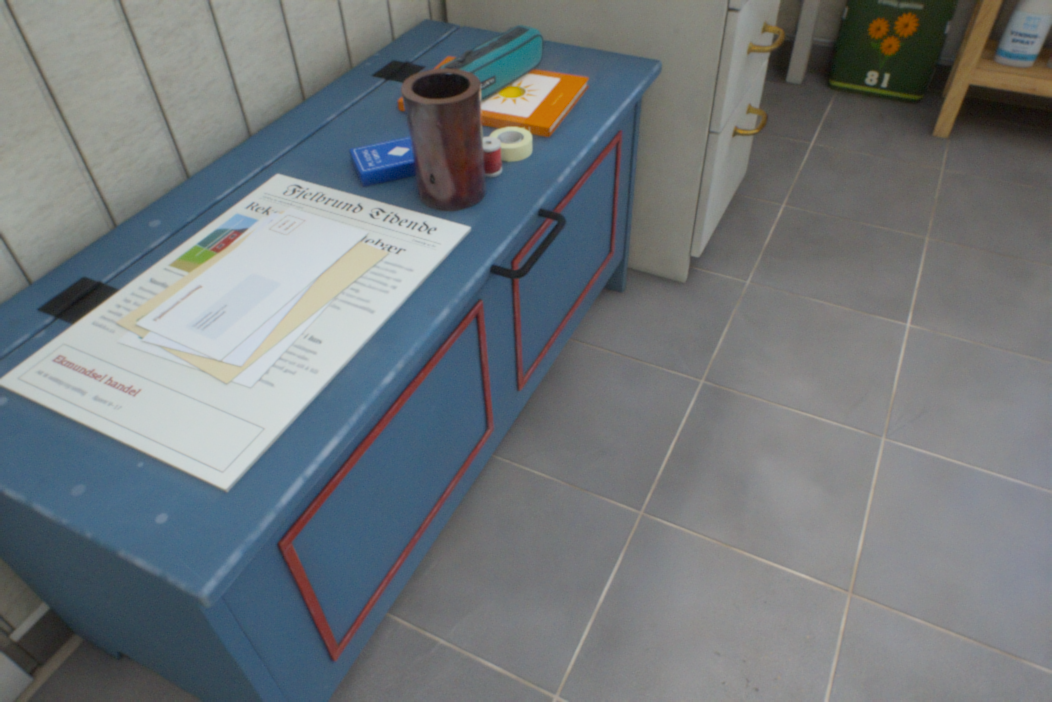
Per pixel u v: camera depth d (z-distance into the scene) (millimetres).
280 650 735
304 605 750
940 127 1873
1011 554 1067
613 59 1182
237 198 927
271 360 715
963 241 1584
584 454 1213
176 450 643
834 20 2072
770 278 1515
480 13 1330
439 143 833
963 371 1320
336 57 1153
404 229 864
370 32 1207
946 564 1059
